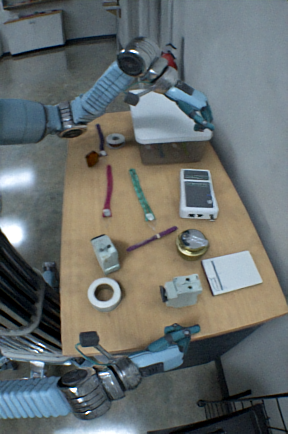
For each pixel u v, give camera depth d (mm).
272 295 549
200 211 675
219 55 758
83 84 3304
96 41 5000
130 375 347
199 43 895
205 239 595
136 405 1054
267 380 658
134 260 618
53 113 658
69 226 683
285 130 520
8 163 2223
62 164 2185
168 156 867
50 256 1607
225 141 856
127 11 2774
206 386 1108
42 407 320
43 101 3017
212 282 570
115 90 544
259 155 654
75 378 331
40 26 4307
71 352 476
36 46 4793
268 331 673
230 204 730
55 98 3051
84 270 600
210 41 795
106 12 4640
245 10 528
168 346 386
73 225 685
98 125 990
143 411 1033
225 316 525
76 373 343
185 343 396
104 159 859
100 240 558
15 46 4502
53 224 1772
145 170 822
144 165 838
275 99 530
